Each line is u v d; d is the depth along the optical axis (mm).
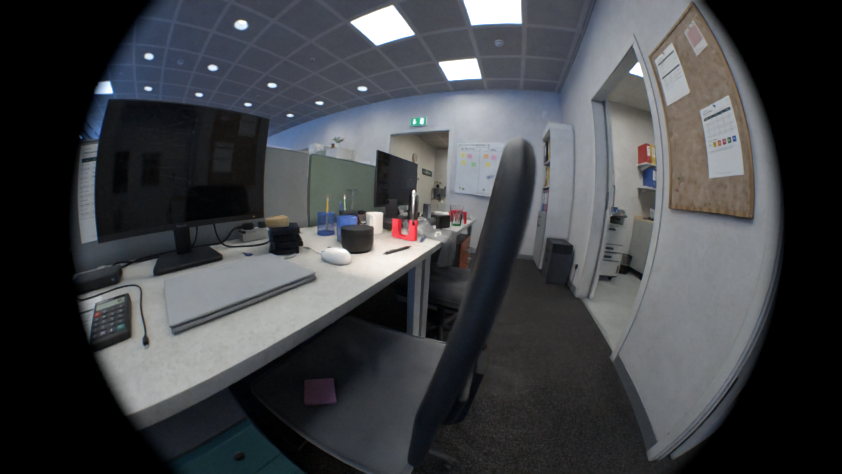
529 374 868
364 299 385
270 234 492
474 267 118
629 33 494
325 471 305
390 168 1351
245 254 469
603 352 890
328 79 2647
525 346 1117
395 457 219
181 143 265
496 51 1903
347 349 527
